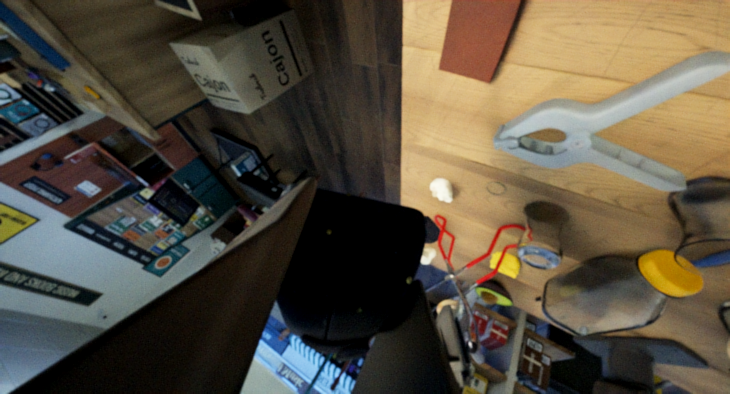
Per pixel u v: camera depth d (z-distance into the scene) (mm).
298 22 1326
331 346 85
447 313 383
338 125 1786
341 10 1158
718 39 182
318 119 1856
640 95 201
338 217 89
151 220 4041
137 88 1159
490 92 291
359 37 1210
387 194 2123
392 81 1294
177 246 4771
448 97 323
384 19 1088
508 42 248
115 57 1062
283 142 2409
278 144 2496
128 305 4382
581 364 1891
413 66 317
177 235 4485
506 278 571
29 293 3261
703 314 364
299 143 2263
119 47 1062
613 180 292
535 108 264
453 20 236
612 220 330
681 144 236
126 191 3641
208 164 4360
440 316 384
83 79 1100
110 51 1044
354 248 84
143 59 1142
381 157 1799
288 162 2685
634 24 197
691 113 218
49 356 2901
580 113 235
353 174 2172
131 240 3956
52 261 3344
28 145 2836
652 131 240
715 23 178
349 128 1747
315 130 1981
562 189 335
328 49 1354
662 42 197
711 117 213
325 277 80
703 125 219
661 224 301
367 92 1431
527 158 295
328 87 1562
